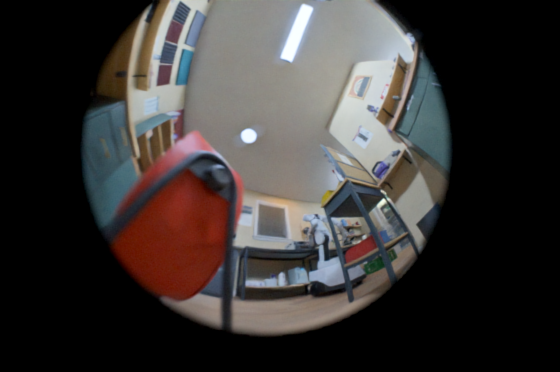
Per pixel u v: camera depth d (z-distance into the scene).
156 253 0.113
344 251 1.813
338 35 1.363
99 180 0.254
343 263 0.503
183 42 1.166
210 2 0.993
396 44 1.108
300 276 1.225
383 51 1.316
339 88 1.876
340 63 1.639
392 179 0.760
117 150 0.400
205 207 0.225
